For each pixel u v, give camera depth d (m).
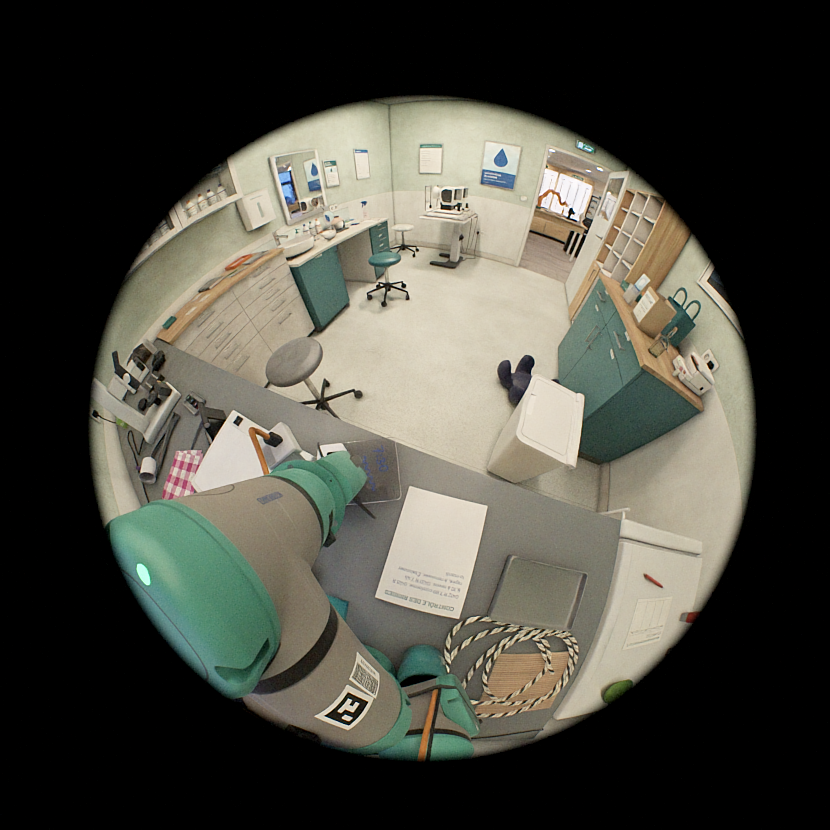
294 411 0.452
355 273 2.265
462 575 0.308
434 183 1.948
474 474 0.393
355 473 0.197
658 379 0.580
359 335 1.855
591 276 1.501
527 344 1.840
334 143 0.928
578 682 0.204
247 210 0.808
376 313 2.012
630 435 0.917
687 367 0.520
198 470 0.342
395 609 0.285
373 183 1.791
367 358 1.717
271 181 0.822
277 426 0.184
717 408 0.414
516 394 1.353
